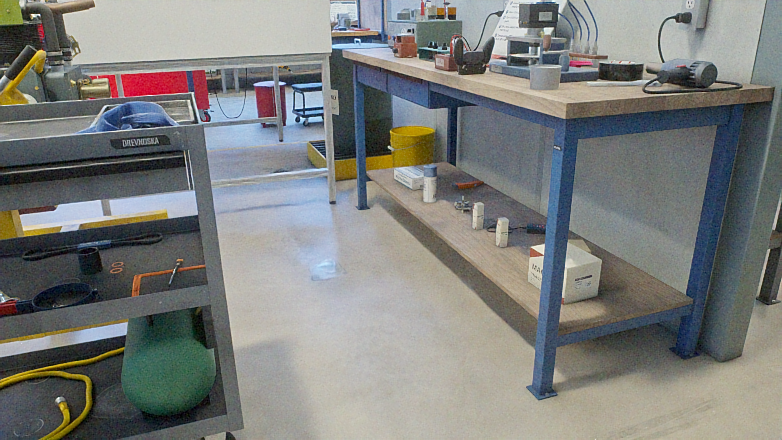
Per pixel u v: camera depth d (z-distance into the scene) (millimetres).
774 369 1851
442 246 2844
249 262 2700
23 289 1370
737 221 1759
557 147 1484
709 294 1897
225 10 2896
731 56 1700
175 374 1365
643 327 2108
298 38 3063
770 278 2230
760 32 1605
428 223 2529
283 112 5704
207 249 1251
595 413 1672
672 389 1767
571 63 1977
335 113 4017
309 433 1613
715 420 1631
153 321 1462
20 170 1057
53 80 2087
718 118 1627
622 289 1923
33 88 1980
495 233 2408
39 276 1437
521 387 1792
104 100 1528
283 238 2973
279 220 3223
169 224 1698
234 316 2231
